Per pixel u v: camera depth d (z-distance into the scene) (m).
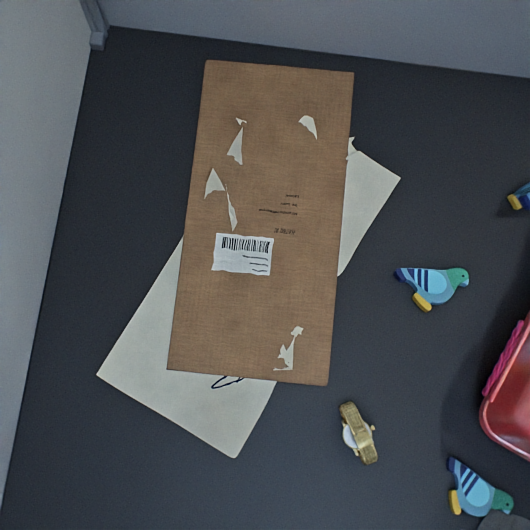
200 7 1.127
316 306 1.118
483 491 1.053
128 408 1.093
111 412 1.092
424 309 1.110
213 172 1.146
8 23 0.872
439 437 1.085
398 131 1.176
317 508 1.066
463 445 1.083
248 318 1.114
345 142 1.168
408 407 1.094
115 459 1.079
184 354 1.104
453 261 1.136
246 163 1.160
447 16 1.065
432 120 1.179
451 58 1.169
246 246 1.136
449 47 1.140
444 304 1.123
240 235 1.139
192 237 1.138
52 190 1.107
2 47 0.864
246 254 1.133
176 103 1.185
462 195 1.156
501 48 1.124
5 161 0.917
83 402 1.095
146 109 1.183
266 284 1.124
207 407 1.093
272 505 1.067
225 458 1.079
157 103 1.185
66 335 1.114
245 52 1.202
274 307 1.118
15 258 0.994
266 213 1.145
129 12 1.166
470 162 1.166
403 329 1.116
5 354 1.004
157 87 1.190
